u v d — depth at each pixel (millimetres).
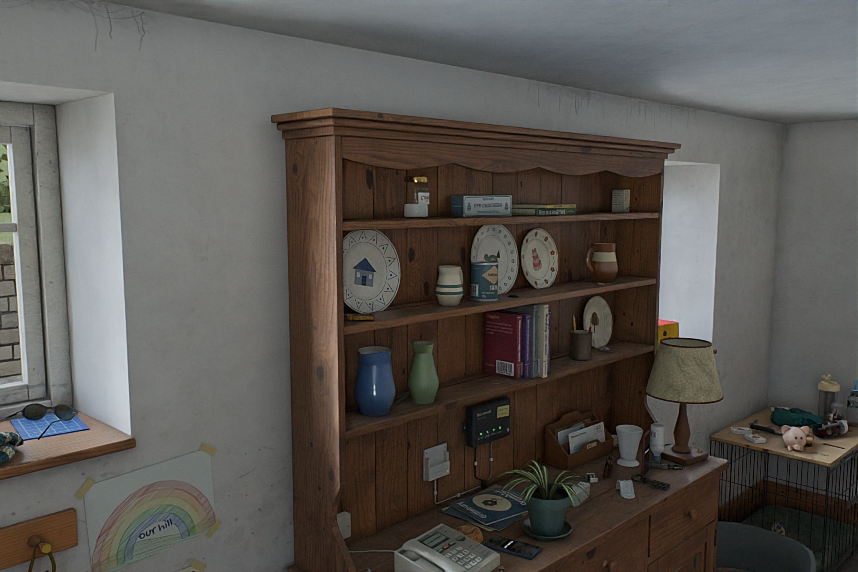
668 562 2591
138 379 1695
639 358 2994
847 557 3917
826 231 4134
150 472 1731
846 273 4084
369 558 2052
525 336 2385
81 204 1772
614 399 3090
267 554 1986
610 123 2984
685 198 3854
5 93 1626
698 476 2656
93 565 1657
